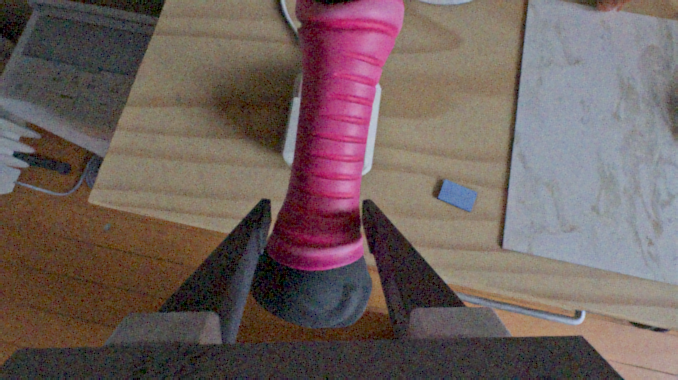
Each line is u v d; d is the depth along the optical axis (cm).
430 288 10.0
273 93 37.9
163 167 36.0
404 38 39.4
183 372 5.9
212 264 10.9
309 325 14.8
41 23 58.0
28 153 110.8
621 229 34.0
